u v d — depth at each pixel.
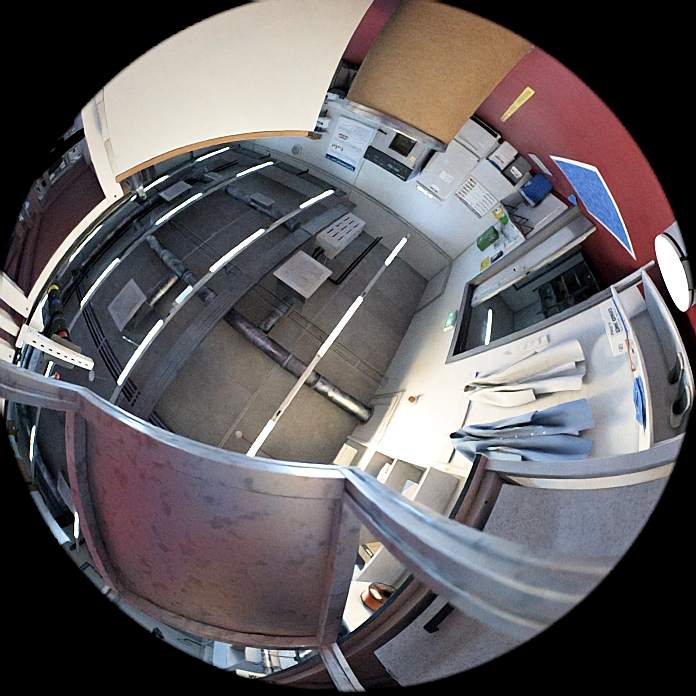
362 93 0.269
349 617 0.226
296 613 0.120
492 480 0.321
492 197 2.414
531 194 1.543
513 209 2.313
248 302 3.211
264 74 0.147
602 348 0.483
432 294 4.026
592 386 0.485
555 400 0.702
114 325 2.080
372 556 0.734
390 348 3.856
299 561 0.188
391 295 4.297
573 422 0.503
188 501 0.172
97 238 1.961
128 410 1.869
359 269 4.236
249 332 2.768
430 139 0.361
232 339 2.938
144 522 0.113
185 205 2.479
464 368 1.753
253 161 4.043
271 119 0.305
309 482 0.218
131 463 0.150
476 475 0.345
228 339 2.914
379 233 4.558
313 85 0.232
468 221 3.112
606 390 0.382
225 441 2.423
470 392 1.387
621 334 0.277
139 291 1.916
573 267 2.250
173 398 2.304
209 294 2.693
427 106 0.251
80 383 1.393
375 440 2.276
